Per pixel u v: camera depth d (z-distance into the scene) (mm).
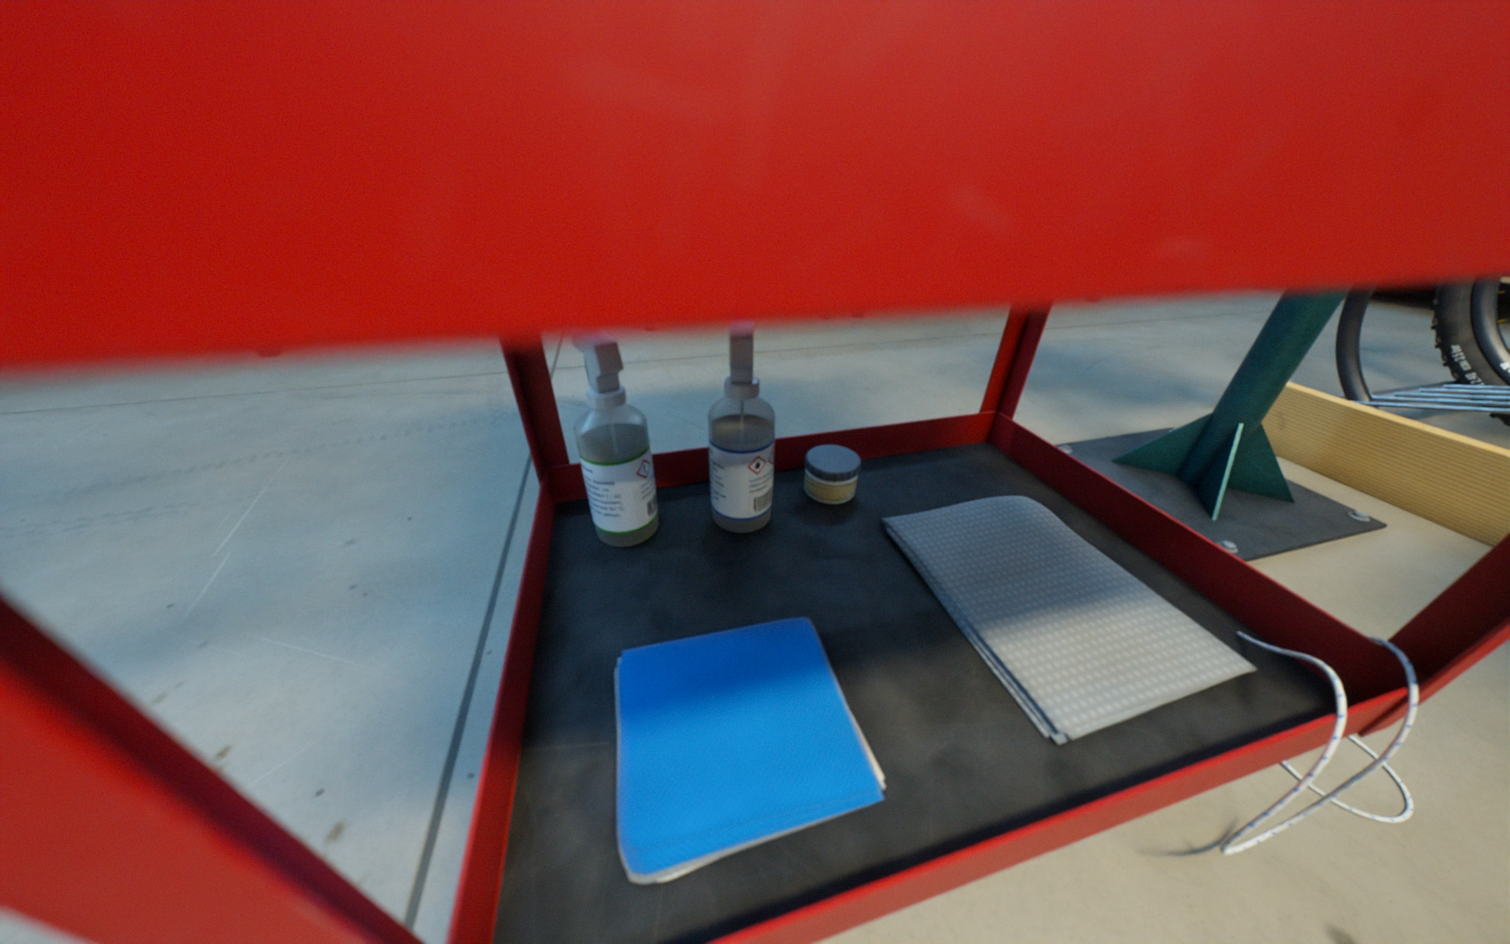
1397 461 777
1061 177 63
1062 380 1255
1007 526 505
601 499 459
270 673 509
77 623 563
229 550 672
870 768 299
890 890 228
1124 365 1358
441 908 349
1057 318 1797
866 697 353
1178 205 70
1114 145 63
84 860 77
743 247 57
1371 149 74
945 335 1596
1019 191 62
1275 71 63
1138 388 1212
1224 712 345
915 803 294
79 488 798
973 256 66
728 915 249
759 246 57
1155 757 318
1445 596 309
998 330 1652
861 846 275
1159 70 59
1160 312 1889
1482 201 87
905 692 357
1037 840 253
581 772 307
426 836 387
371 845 381
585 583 448
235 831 117
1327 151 72
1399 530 732
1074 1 53
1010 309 72
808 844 275
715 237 56
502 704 302
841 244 60
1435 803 412
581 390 1171
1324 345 1535
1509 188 87
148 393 1134
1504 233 93
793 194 55
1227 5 57
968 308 70
